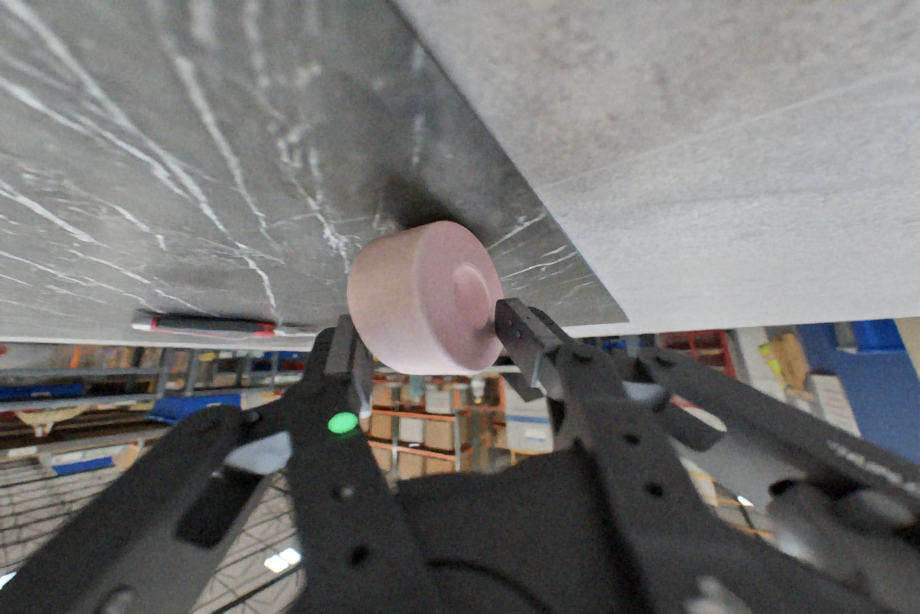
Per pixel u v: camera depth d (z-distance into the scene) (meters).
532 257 0.144
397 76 0.053
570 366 0.072
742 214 0.109
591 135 0.070
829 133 0.071
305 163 0.075
